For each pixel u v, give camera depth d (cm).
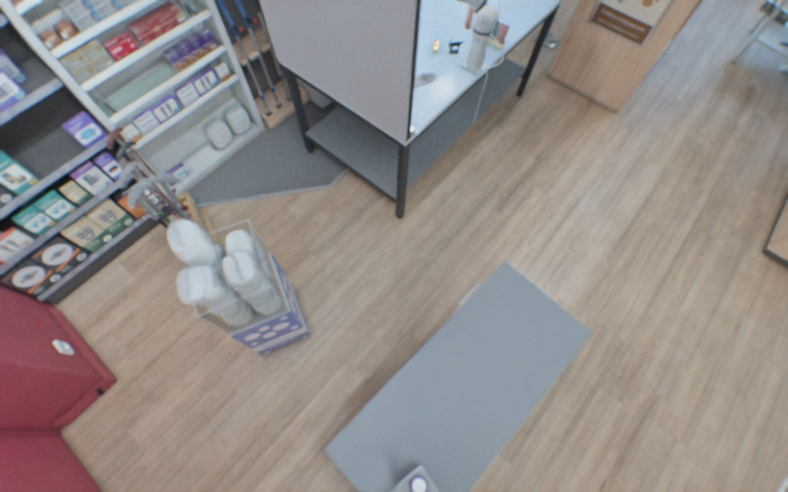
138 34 198.1
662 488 205.0
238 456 209.5
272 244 265.0
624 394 225.5
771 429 217.6
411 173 263.0
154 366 229.3
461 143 305.0
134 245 263.5
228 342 236.0
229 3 242.8
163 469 206.3
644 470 208.7
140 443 211.5
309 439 213.6
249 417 218.0
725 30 371.8
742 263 263.0
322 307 246.3
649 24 260.5
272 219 273.5
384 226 272.0
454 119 284.5
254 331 192.2
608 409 221.9
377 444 146.0
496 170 294.1
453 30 235.1
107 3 178.9
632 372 231.0
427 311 245.9
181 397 222.1
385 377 228.3
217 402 221.2
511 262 261.3
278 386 225.4
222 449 210.9
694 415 220.9
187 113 245.1
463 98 293.8
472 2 191.8
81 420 216.0
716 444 214.4
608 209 280.4
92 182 214.1
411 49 147.2
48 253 218.9
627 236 271.0
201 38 225.5
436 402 152.6
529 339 163.8
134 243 263.9
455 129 280.4
